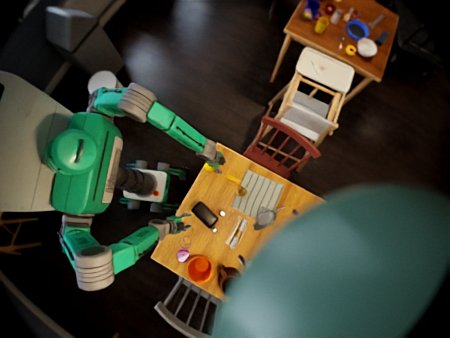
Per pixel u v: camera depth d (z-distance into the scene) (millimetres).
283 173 1638
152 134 2171
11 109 615
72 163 594
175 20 2428
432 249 96
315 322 99
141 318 1856
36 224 2005
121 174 1170
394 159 2123
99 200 875
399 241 108
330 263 117
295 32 1541
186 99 2240
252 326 122
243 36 2382
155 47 2359
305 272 121
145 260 1953
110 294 1893
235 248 1260
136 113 665
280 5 2473
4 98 584
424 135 2174
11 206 648
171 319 1111
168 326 1845
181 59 2327
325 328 94
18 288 1880
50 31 1592
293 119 1449
